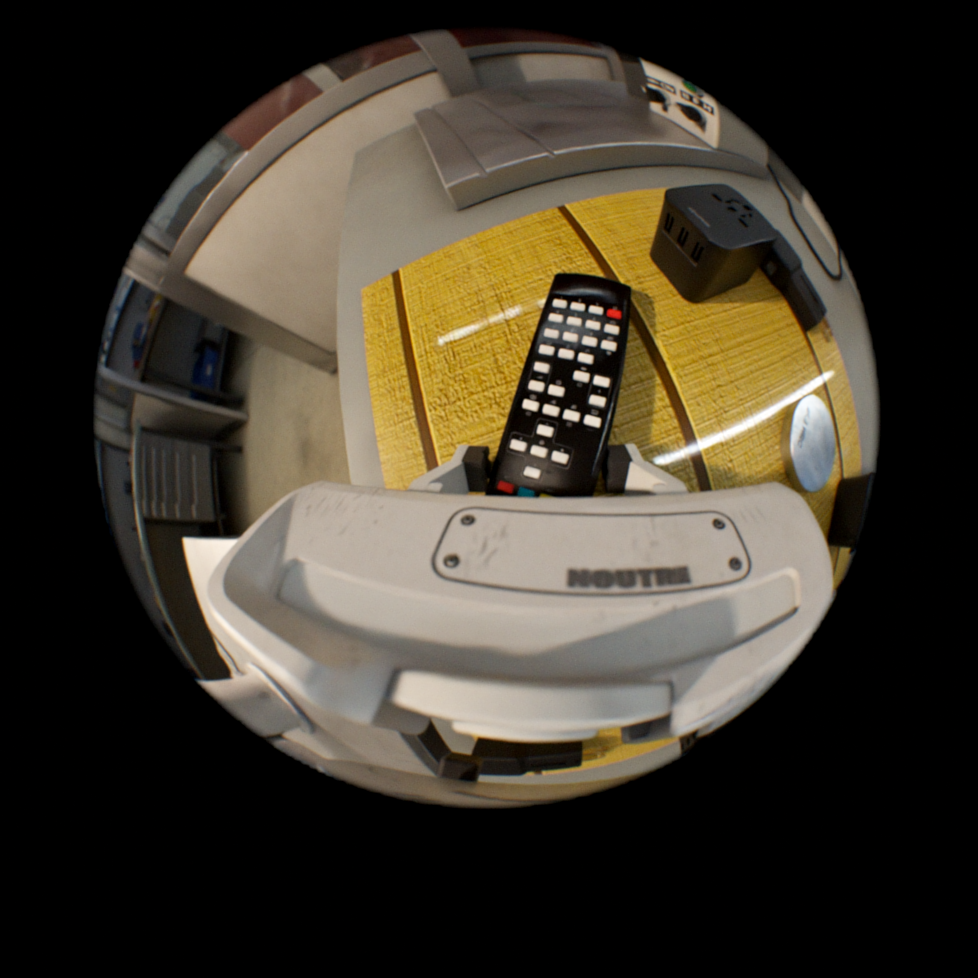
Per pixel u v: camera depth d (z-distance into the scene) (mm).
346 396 188
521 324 159
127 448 708
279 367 1425
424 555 65
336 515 80
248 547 60
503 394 154
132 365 803
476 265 178
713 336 126
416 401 168
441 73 235
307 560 63
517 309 162
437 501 84
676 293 137
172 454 854
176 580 812
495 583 56
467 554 65
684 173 151
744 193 130
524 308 161
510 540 67
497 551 65
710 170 144
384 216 228
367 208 243
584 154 155
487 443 151
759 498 59
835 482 76
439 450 157
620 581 51
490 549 66
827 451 78
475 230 189
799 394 101
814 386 96
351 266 221
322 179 421
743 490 65
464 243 186
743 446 111
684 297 132
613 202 161
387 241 215
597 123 153
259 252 521
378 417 174
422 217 210
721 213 85
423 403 166
